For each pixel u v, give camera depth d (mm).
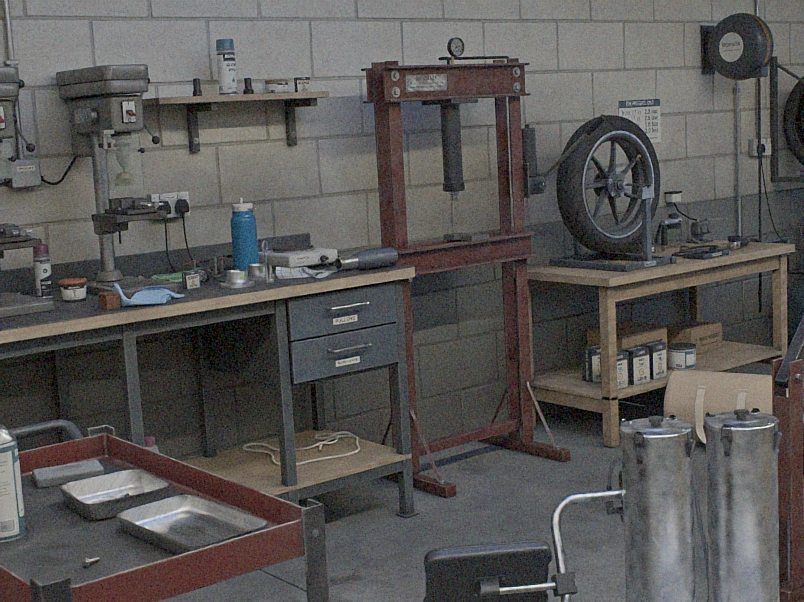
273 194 4670
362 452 4439
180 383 4487
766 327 6733
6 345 3439
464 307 5326
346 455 4401
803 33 6729
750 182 6535
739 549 2678
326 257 4366
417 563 3947
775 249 5701
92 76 3836
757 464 2646
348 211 4896
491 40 5301
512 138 4948
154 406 4424
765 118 6574
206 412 4456
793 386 3366
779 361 3405
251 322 4192
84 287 3852
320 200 4806
